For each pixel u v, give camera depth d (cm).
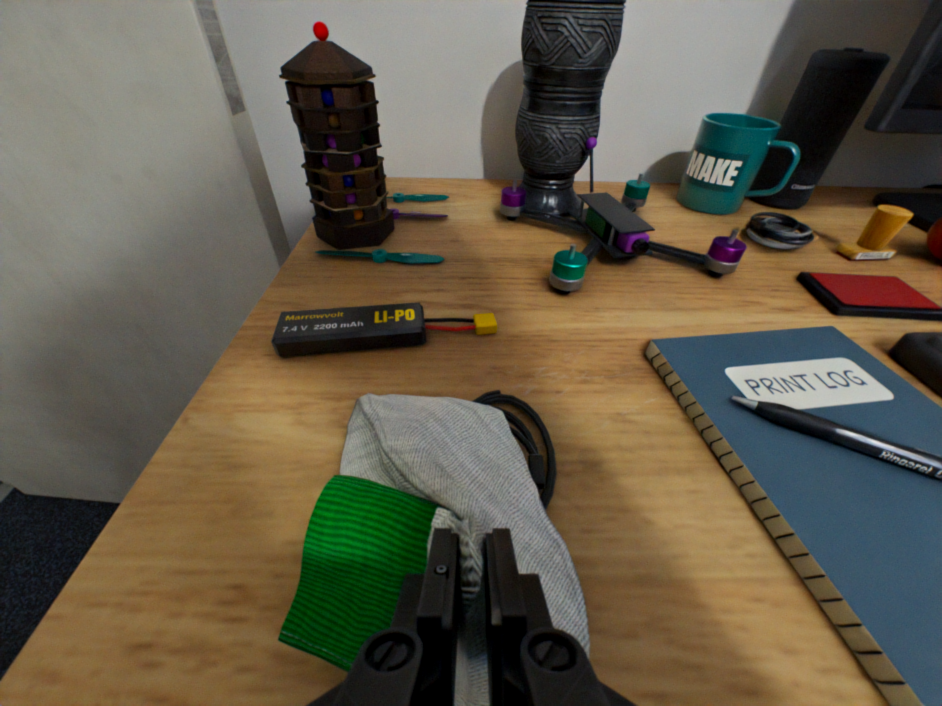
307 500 20.0
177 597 16.6
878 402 24.2
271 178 58.0
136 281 50.2
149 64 34.5
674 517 19.8
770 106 53.2
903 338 28.7
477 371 27.3
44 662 14.9
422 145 55.5
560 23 35.5
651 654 15.6
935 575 16.8
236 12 45.8
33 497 95.6
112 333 56.7
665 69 50.3
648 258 40.2
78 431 74.7
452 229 44.0
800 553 17.8
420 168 57.5
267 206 43.7
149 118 37.4
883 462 21.0
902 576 16.7
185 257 47.2
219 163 39.6
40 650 15.2
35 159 40.9
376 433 16.6
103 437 75.4
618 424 24.1
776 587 17.5
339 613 13.6
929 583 16.5
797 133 46.4
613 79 50.9
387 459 15.8
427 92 51.4
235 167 39.7
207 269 48.1
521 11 46.3
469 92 51.5
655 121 54.1
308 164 35.7
